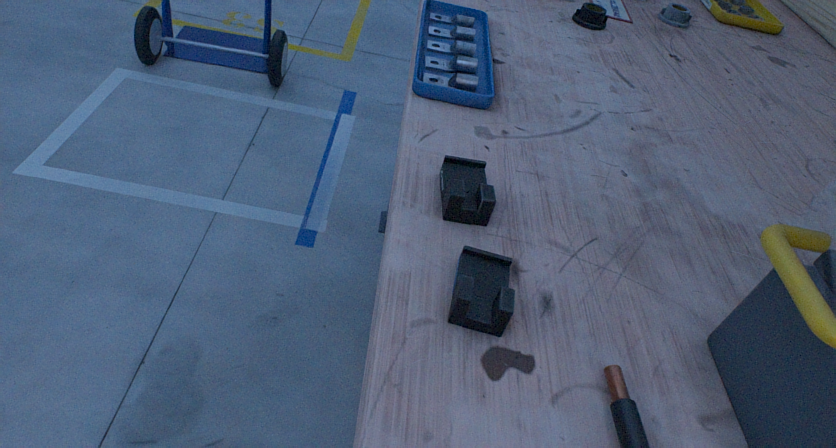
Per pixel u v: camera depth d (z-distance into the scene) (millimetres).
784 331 283
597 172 463
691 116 574
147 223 1451
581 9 708
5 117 1650
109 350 1174
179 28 2235
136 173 1580
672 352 333
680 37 744
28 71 1837
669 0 858
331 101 2048
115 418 1074
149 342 1205
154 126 1749
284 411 1148
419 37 555
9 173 1489
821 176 531
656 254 399
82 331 1194
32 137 1609
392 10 2766
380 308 318
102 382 1121
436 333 311
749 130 576
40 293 1243
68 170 1536
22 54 1901
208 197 1563
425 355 299
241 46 2208
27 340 1156
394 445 259
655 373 319
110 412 1081
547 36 660
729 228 439
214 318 1279
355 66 2276
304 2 2641
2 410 1046
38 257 1311
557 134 497
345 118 1980
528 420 282
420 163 426
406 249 355
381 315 314
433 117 479
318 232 1543
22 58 1884
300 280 1407
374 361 291
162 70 1990
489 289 330
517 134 484
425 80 510
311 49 2309
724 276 395
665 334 343
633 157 492
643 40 710
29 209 1412
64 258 1323
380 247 1545
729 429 301
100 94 1815
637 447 268
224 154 1713
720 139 549
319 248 1500
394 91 2187
